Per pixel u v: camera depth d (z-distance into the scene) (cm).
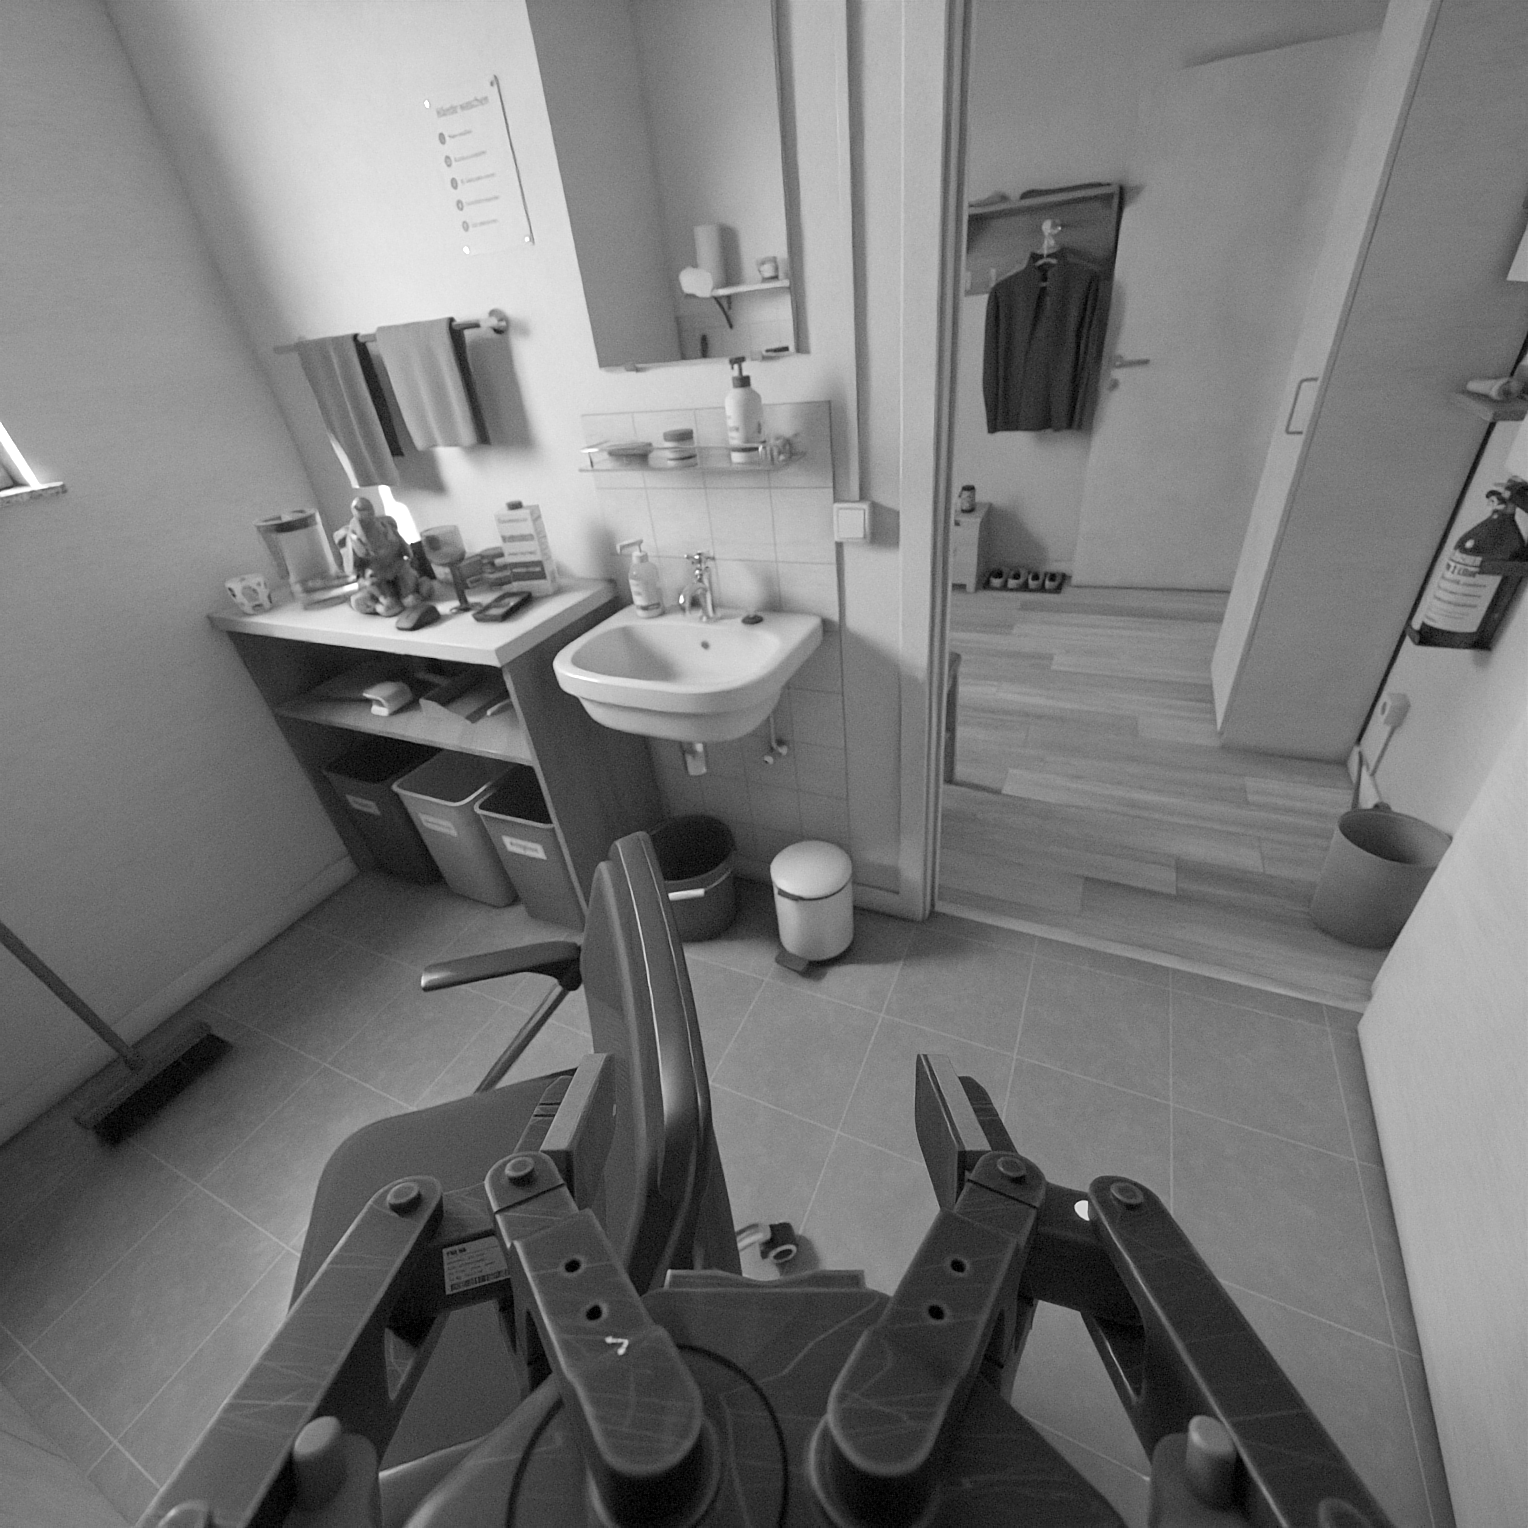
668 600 166.8
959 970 173.2
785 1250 122.2
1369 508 189.6
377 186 142.9
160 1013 183.8
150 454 165.2
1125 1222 11.7
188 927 187.9
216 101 147.9
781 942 183.2
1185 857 198.2
